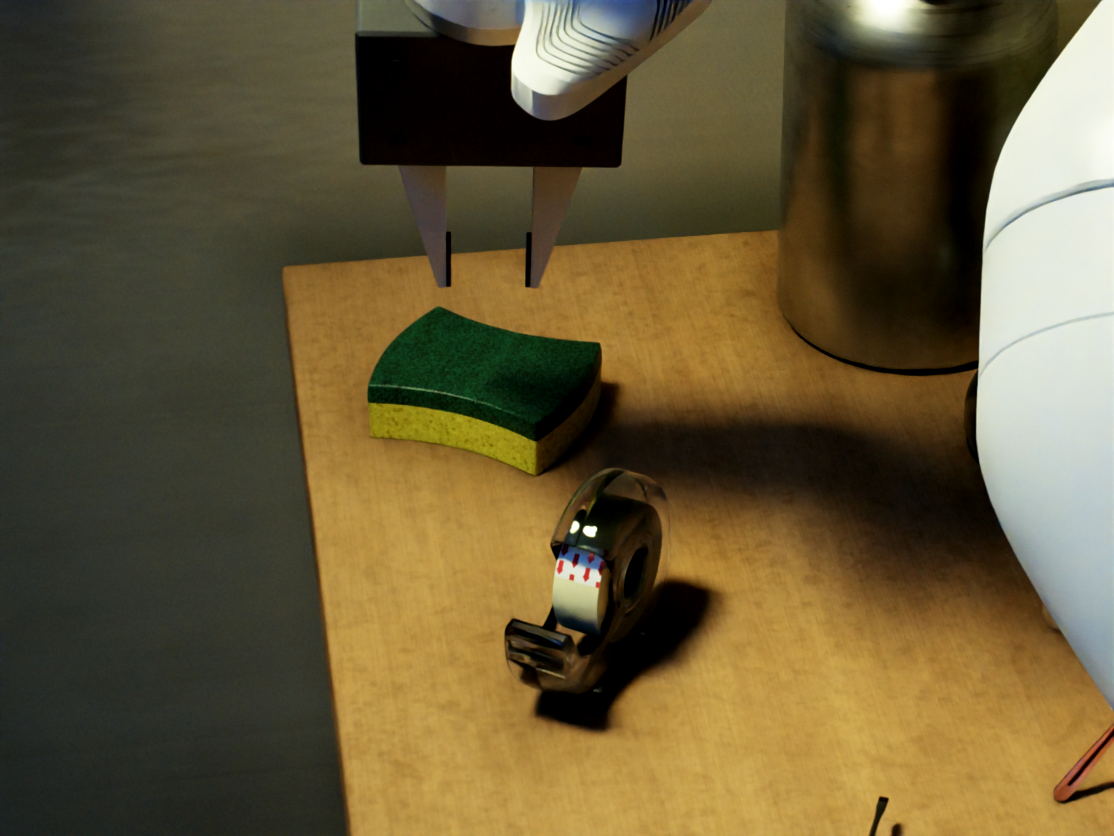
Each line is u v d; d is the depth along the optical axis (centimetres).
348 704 127.0
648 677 129.1
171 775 171.6
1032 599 134.4
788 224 148.1
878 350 147.4
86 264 154.8
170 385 159.2
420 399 141.0
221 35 150.1
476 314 151.1
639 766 124.6
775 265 155.8
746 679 129.3
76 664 166.6
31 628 164.9
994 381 70.8
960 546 137.3
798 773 124.6
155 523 163.2
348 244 157.2
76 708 168.1
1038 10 142.2
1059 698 129.1
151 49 149.7
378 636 130.6
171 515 163.1
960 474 141.8
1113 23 73.6
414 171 129.1
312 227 156.3
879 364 147.8
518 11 116.6
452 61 119.9
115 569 164.1
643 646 130.8
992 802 123.6
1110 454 67.8
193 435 161.0
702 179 159.4
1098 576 68.2
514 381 141.5
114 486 161.6
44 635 165.3
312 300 151.5
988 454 70.9
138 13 148.6
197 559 164.8
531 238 134.3
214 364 159.1
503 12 116.6
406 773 123.7
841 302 146.9
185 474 162.1
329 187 155.3
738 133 158.5
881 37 139.8
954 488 140.9
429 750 124.9
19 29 147.8
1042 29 142.4
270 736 171.6
